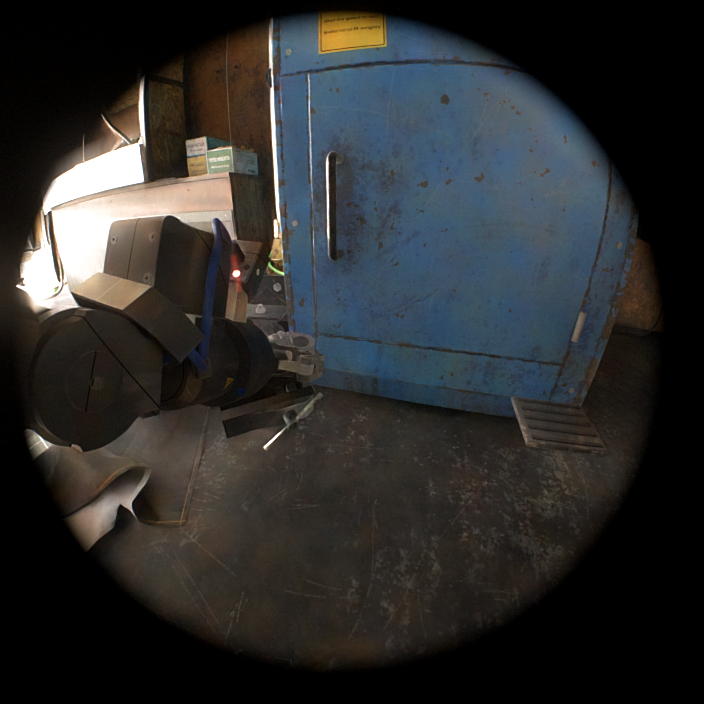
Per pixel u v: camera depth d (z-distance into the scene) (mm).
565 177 285
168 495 338
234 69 863
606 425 437
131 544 276
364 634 215
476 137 297
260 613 229
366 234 381
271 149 957
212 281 159
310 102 330
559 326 355
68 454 347
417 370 449
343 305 435
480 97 277
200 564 267
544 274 336
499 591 238
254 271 233
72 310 100
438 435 440
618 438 406
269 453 410
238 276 225
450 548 285
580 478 349
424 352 433
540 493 336
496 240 338
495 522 307
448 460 395
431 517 319
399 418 477
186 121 960
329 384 513
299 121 347
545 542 277
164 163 918
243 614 227
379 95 306
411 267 382
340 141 341
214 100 930
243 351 225
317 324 463
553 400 402
